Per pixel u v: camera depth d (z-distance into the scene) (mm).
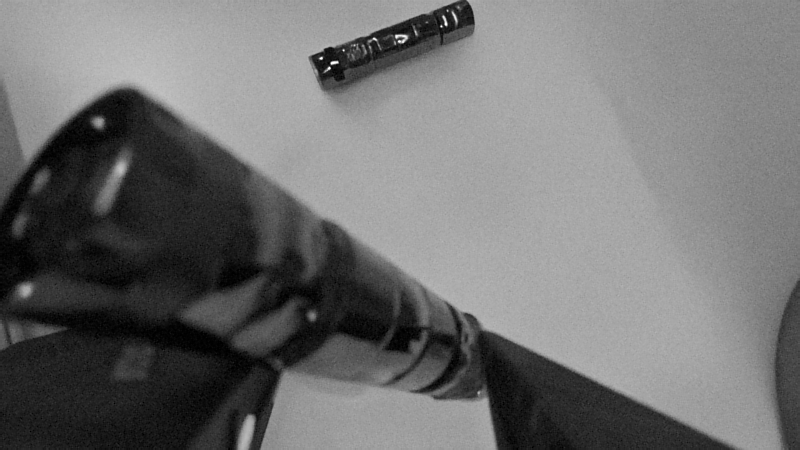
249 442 62
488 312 246
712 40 300
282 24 309
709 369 235
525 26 305
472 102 287
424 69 296
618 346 239
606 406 62
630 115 283
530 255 255
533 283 250
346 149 278
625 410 62
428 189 269
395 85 292
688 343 239
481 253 256
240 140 281
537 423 61
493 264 254
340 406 232
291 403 232
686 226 259
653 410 63
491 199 266
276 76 296
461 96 289
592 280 250
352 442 226
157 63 300
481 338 96
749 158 272
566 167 272
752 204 263
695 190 266
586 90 289
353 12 311
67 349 182
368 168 274
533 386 66
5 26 312
